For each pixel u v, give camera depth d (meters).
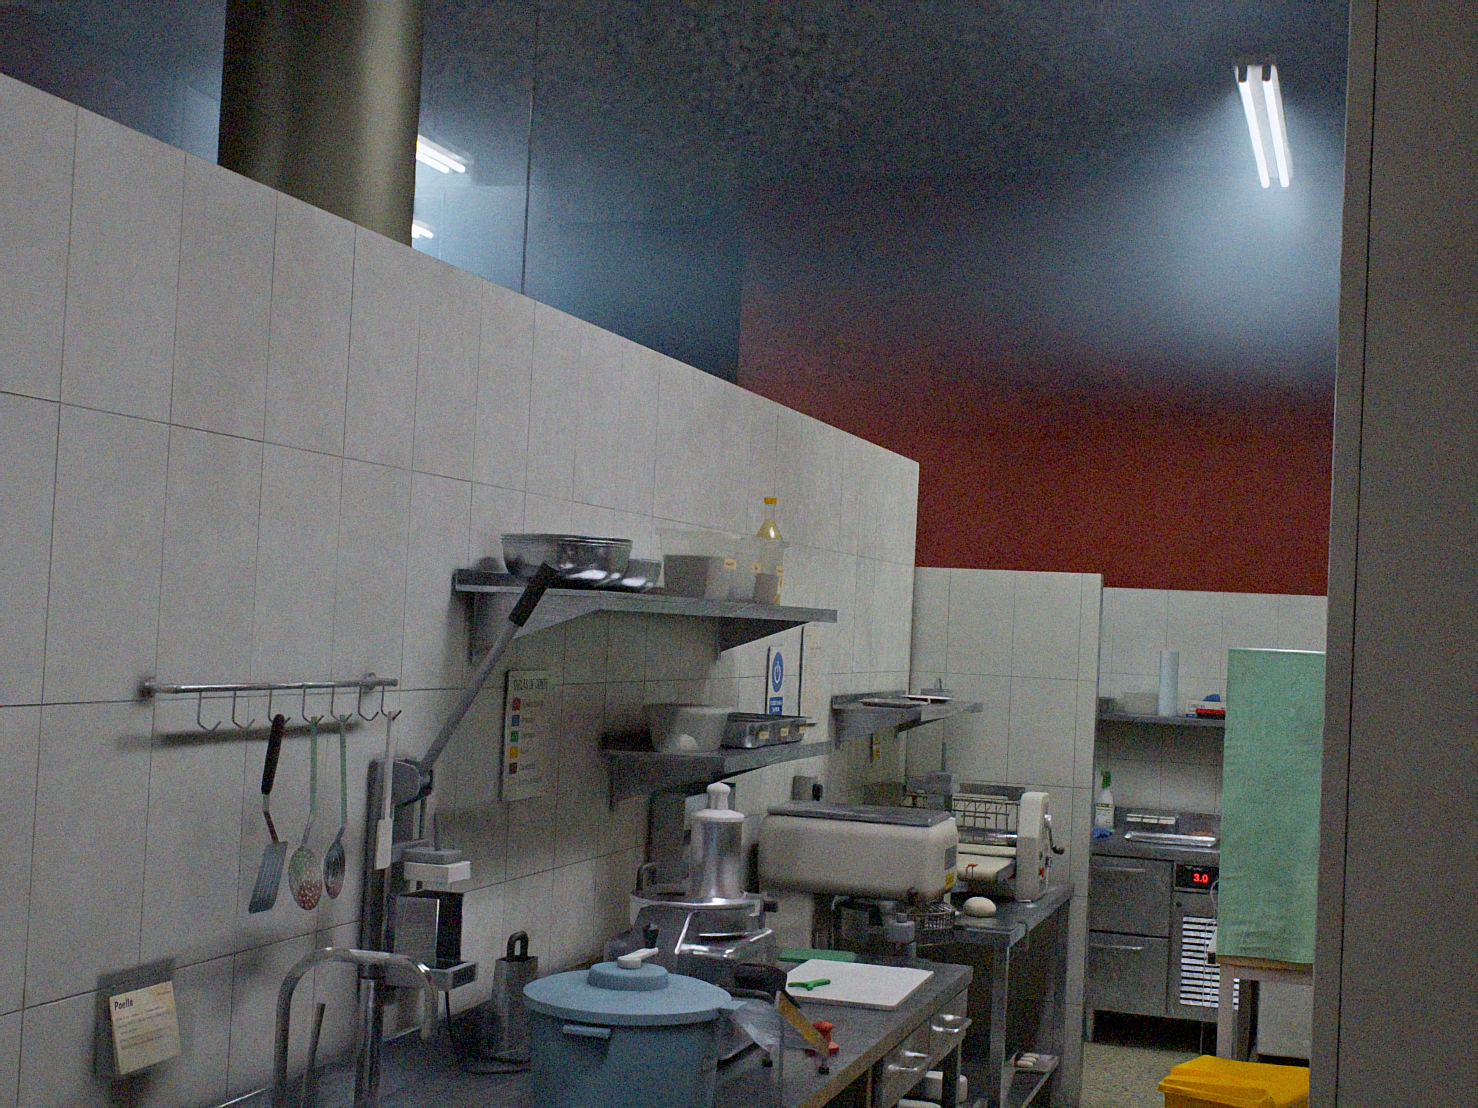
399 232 3.917
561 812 4.236
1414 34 0.704
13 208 2.470
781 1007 3.484
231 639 2.980
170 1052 2.805
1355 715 0.700
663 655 4.816
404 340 3.476
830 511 6.258
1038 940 7.231
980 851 6.864
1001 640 7.326
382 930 3.393
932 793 6.025
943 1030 4.759
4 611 2.481
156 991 2.805
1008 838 6.736
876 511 6.840
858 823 5.414
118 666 2.713
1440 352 0.697
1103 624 9.160
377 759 3.436
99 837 2.685
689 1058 3.206
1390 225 0.704
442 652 3.662
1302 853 5.526
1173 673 8.778
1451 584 0.692
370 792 3.405
